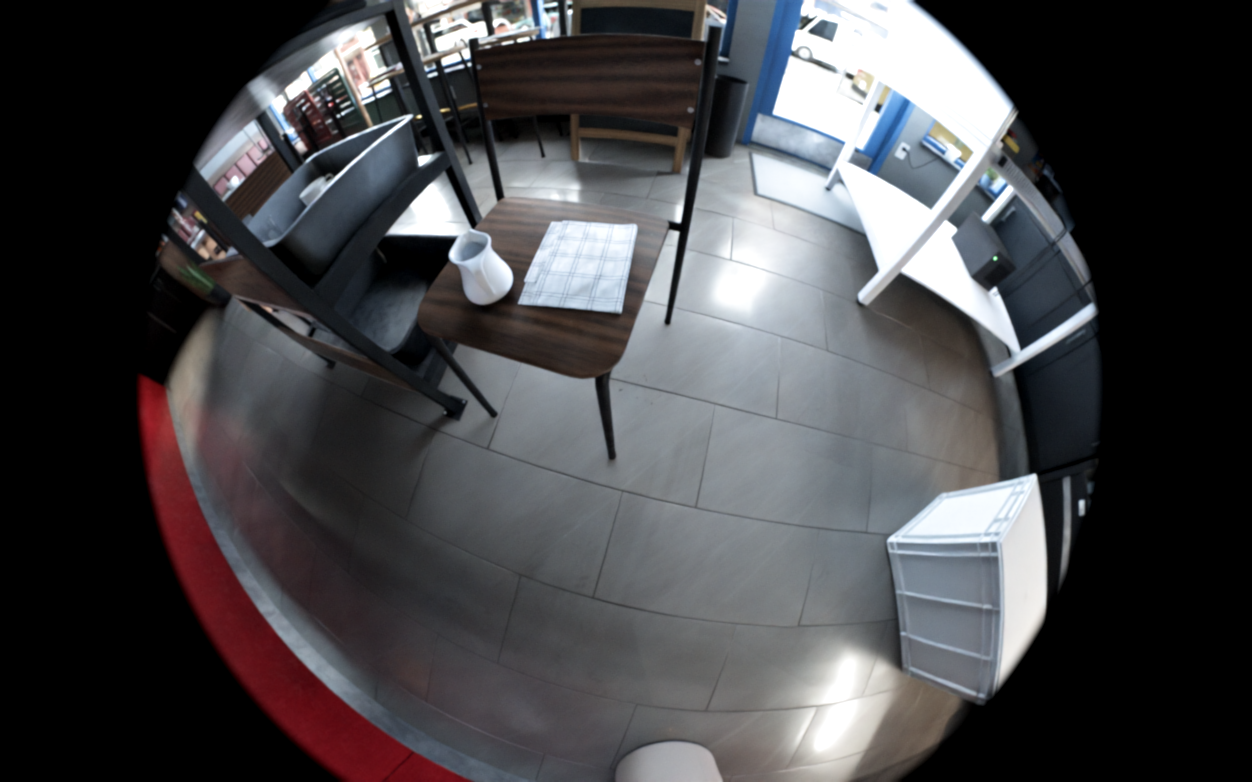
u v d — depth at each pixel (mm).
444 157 480
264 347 977
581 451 806
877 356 917
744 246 1100
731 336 937
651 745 464
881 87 642
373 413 842
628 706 532
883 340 945
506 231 508
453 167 520
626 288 449
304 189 453
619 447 810
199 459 692
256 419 819
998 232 889
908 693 410
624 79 321
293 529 659
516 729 483
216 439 758
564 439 818
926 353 929
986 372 897
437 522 723
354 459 780
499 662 576
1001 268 669
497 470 784
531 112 396
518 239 497
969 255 829
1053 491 372
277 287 255
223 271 247
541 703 529
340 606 581
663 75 298
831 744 389
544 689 549
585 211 523
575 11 675
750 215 1185
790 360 907
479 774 351
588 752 458
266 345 981
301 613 533
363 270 801
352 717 322
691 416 841
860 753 332
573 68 317
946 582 410
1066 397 441
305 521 679
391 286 841
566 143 1464
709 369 894
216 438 760
